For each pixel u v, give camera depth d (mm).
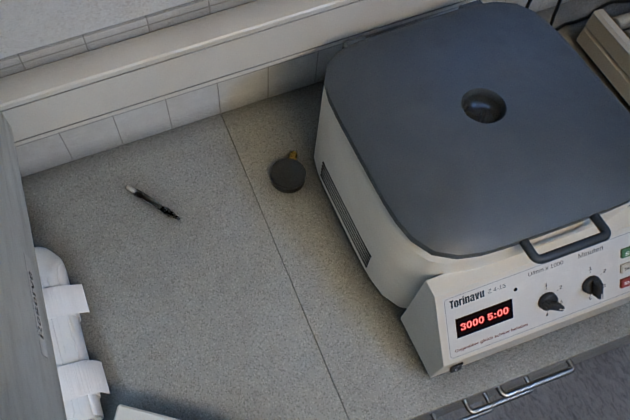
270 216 1096
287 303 1013
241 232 1085
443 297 809
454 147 828
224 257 1063
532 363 936
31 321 410
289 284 1029
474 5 977
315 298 1014
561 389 1727
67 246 1097
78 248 1094
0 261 383
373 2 999
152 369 975
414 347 961
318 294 1017
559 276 840
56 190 1159
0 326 343
